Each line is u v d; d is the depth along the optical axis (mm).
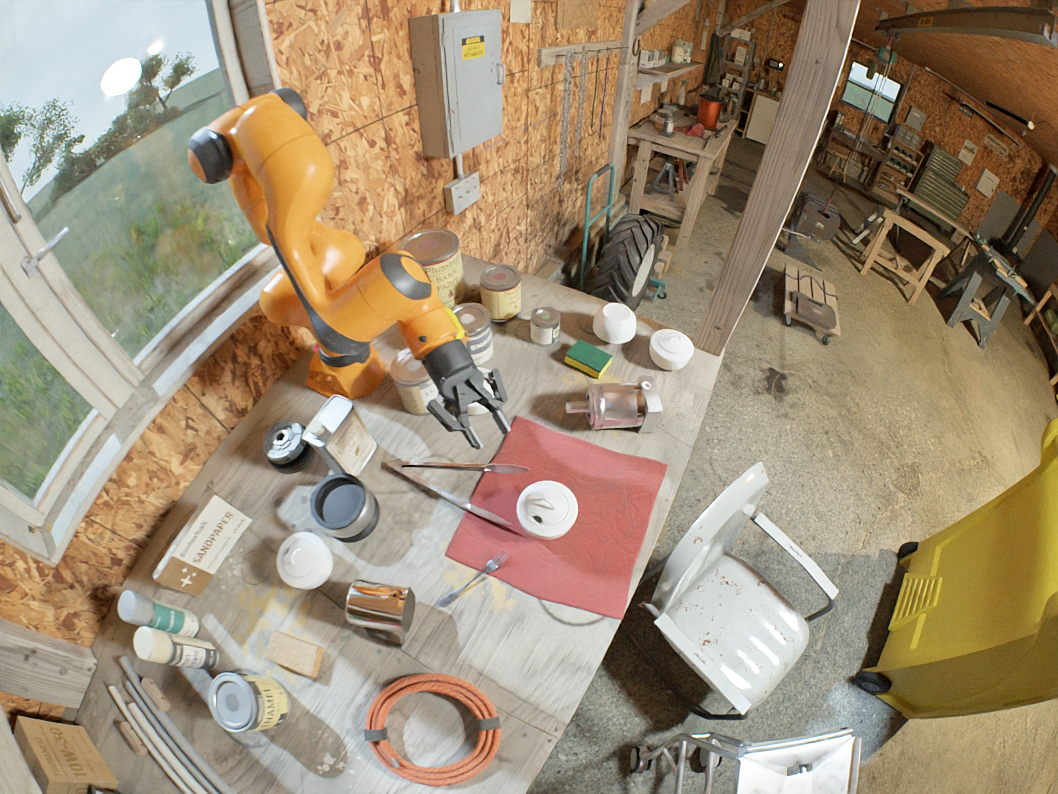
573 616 720
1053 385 2726
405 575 749
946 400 2379
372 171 968
